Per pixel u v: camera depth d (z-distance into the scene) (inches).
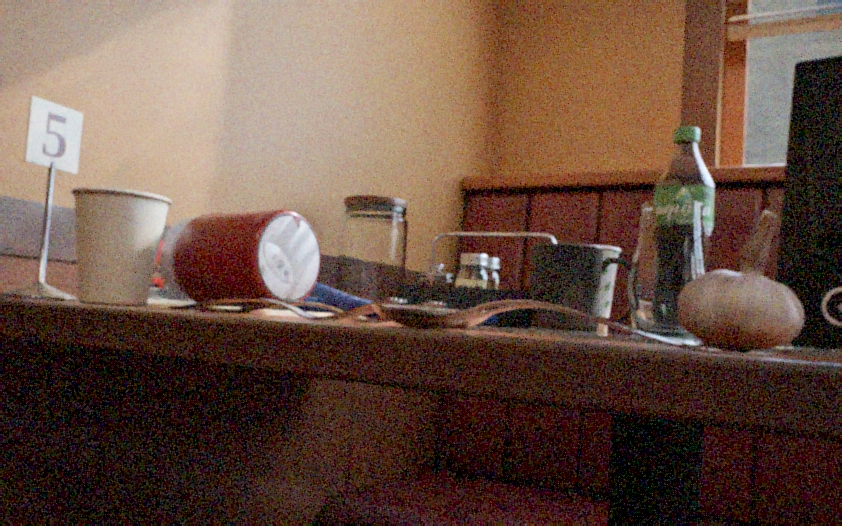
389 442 53.06
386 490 48.96
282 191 41.48
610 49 65.12
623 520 23.70
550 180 58.55
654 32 63.35
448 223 60.69
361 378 14.87
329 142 45.38
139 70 32.44
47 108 24.47
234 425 38.53
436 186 58.55
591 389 12.57
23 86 27.70
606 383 12.46
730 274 13.71
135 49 32.22
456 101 61.37
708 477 49.24
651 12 63.63
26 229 27.77
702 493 49.28
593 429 53.35
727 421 11.51
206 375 36.62
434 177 58.19
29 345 28.22
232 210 37.93
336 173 46.15
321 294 28.42
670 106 62.16
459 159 62.23
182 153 34.80
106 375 31.37
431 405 58.88
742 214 51.71
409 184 54.59
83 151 30.07
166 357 17.63
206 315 17.18
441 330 16.94
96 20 30.43
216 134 36.75
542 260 32.60
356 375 14.92
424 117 56.40
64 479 29.73
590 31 66.16
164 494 34.43
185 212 35.08
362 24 48.30
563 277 31.96
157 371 33.71
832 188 17.76
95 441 30.98
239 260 21.54
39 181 28.39
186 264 22.93
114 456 31.74
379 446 51.82
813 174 18.10
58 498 29.51
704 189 32.33
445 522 42.30
